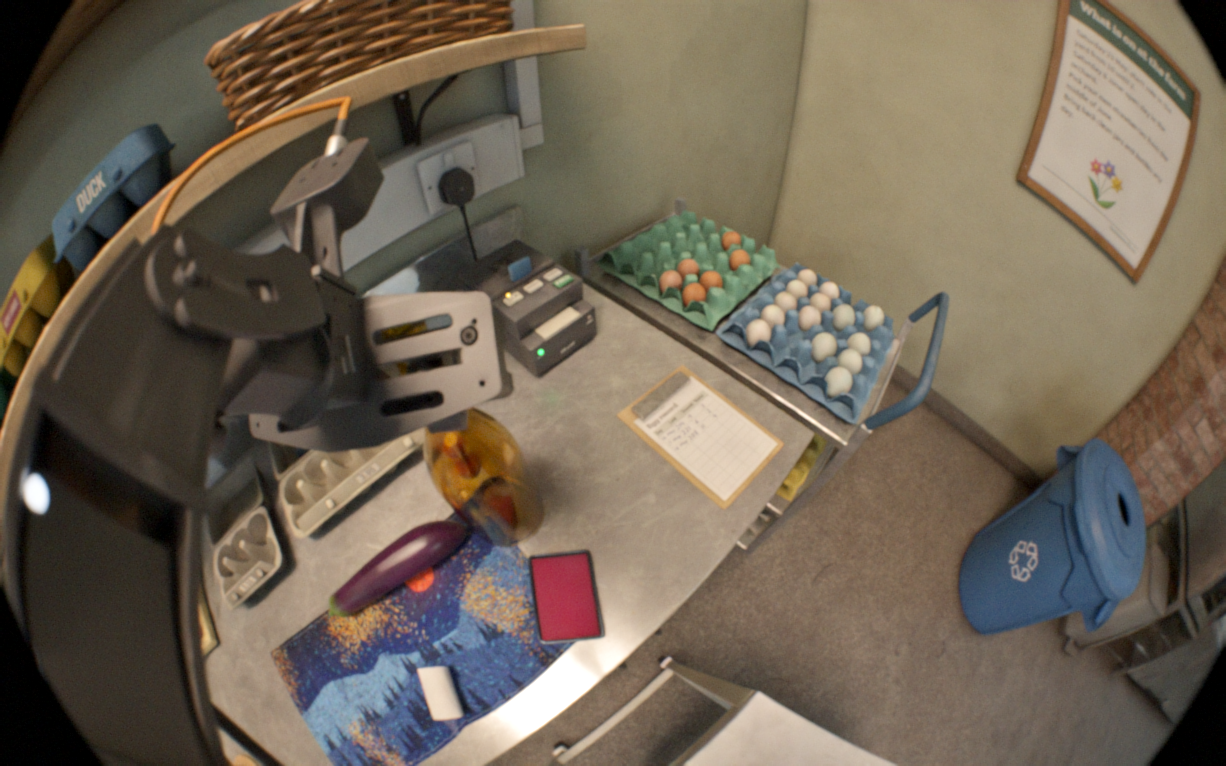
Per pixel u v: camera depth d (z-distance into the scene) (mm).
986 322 1127
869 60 906
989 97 653
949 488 1264
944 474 1311
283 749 151
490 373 148
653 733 795
